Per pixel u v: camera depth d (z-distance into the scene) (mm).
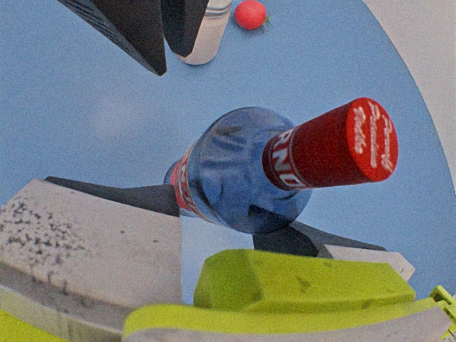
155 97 288
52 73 251
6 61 227
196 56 278
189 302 284
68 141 257
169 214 63
